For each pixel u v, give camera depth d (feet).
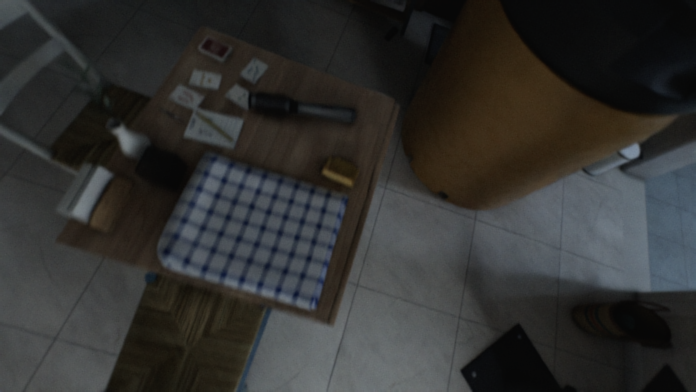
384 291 5.282
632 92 2.818
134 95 3.940
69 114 5.167
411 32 7.315
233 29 6.346
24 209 4.607
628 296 6.216
